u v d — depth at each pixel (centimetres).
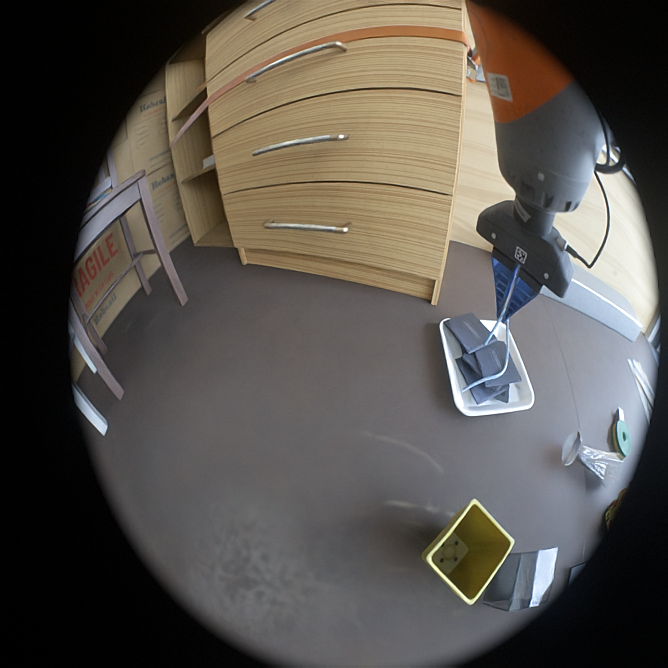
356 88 28.8
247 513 24.3
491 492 25.8
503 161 13.1
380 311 53.8
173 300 61.2
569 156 7.2
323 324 51.1
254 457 30.6
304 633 12.7
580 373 37.6
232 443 31.7
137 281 70.4
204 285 65.6
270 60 25.9
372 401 38.3
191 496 23.5
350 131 34.9
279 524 24.0
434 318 52.0
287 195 48.2
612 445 21.8
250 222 57.0
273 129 37.7
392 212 43.1
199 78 49.1
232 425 34.0
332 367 43.2
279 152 41.3
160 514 18.6
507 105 8.6
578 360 40.5
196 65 41.6
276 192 48.4
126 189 25.3
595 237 48.3
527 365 41.5
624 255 40.2
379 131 33.4
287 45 23.4
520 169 11.5
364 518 25.5
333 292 59.1
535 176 10.6
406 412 36.7
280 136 38.6
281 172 44.6
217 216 105.3
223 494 25.4
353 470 30.4
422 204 39.7
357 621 14.8
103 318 48.5
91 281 37.0
